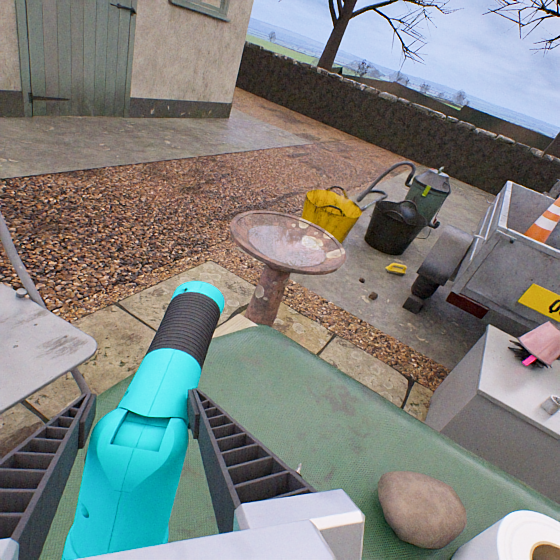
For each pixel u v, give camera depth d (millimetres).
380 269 2834
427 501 484
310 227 1567
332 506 89
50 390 1294
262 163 4150
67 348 919
